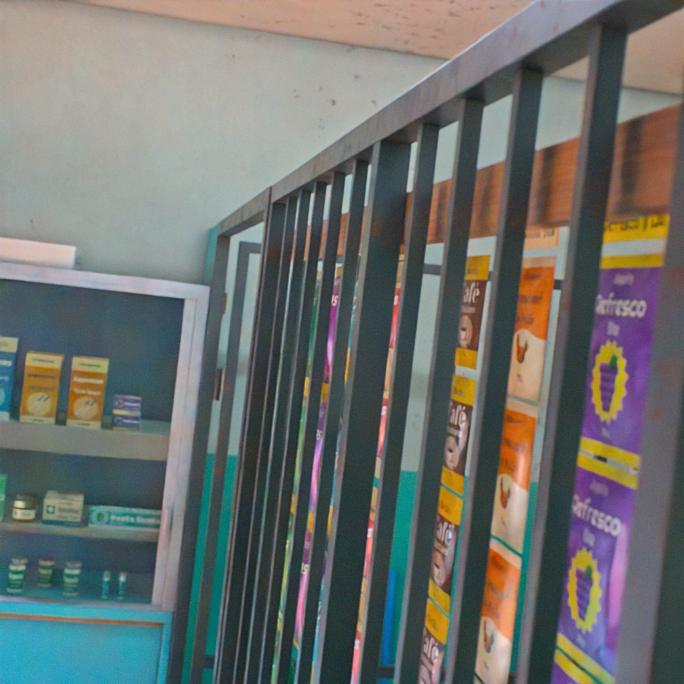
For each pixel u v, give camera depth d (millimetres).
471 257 807
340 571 847
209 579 2423
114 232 2743
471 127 649
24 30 2689
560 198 534
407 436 2886
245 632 1395
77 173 2724
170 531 2524
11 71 2687
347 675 851
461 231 650
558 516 462
